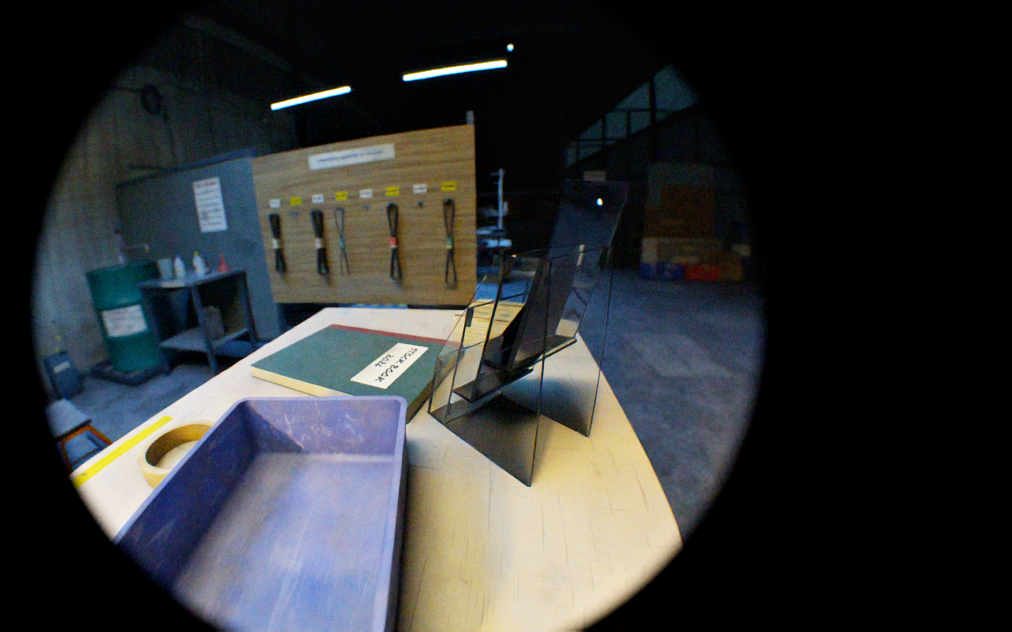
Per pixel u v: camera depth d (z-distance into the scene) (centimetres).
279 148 531.3
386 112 1037.3
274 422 32.6
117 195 285.2
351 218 221.9
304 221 232.7
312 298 250.8
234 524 25.4
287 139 511.3
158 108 310.9
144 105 295.0
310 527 25.2
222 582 20.2
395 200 209.6
